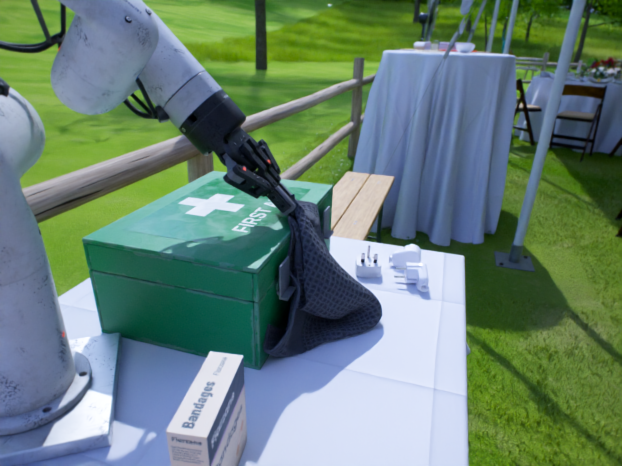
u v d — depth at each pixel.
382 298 0.717
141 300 0.564
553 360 1.738
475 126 2.511
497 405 1.512
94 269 0.567
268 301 0.543
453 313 0.683
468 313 2.024
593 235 2.910
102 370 0.520
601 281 2.338
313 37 26.383
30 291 0.413
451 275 0.795
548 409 1.481
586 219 3.178
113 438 0.454
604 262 2.531
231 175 0.524
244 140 0.578
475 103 2.454
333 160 4.500
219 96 0.532
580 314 2.043
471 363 1.707
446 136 2.501
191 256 0.515
